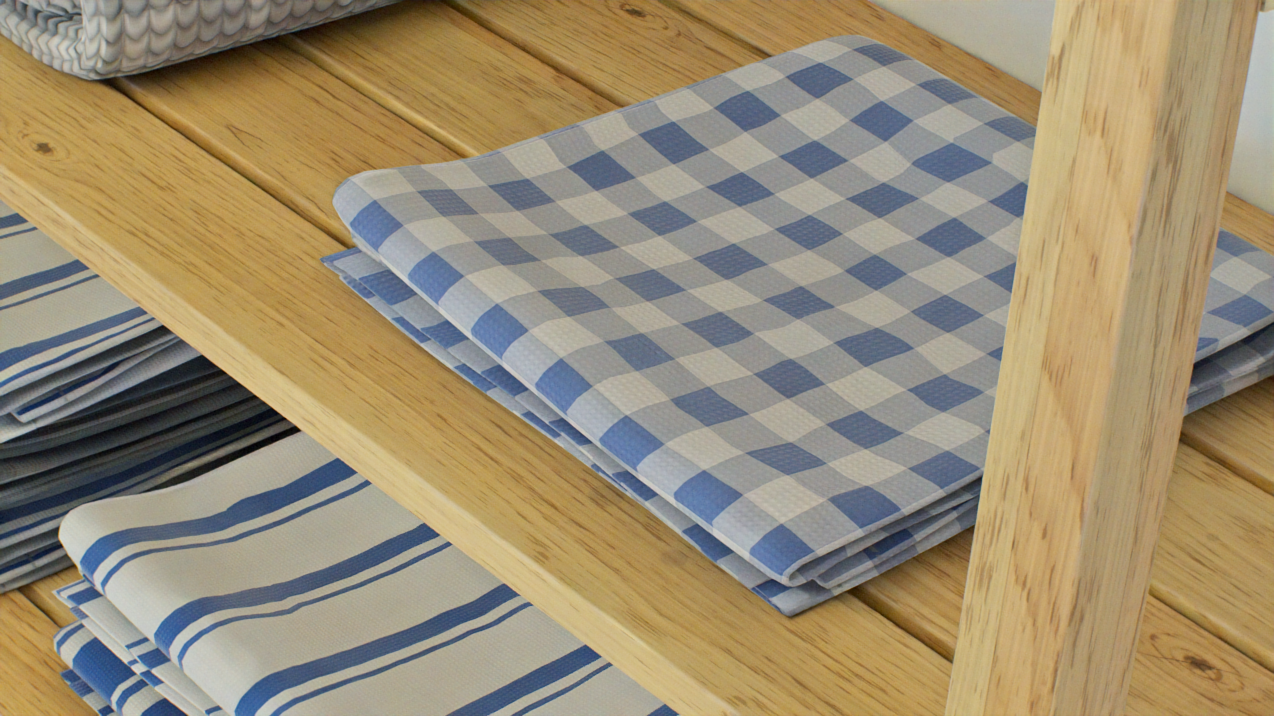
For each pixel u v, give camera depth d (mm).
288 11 1387
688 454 1111
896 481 1111
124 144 1327
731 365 1171
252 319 1218
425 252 1199
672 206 1280
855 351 1194
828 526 1084
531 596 1105
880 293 1234
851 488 1104
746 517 1085
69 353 1550
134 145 1327
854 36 1404
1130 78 810
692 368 1163
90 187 1294
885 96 1356
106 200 1286
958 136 1332
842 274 1245
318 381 1184
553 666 1470
